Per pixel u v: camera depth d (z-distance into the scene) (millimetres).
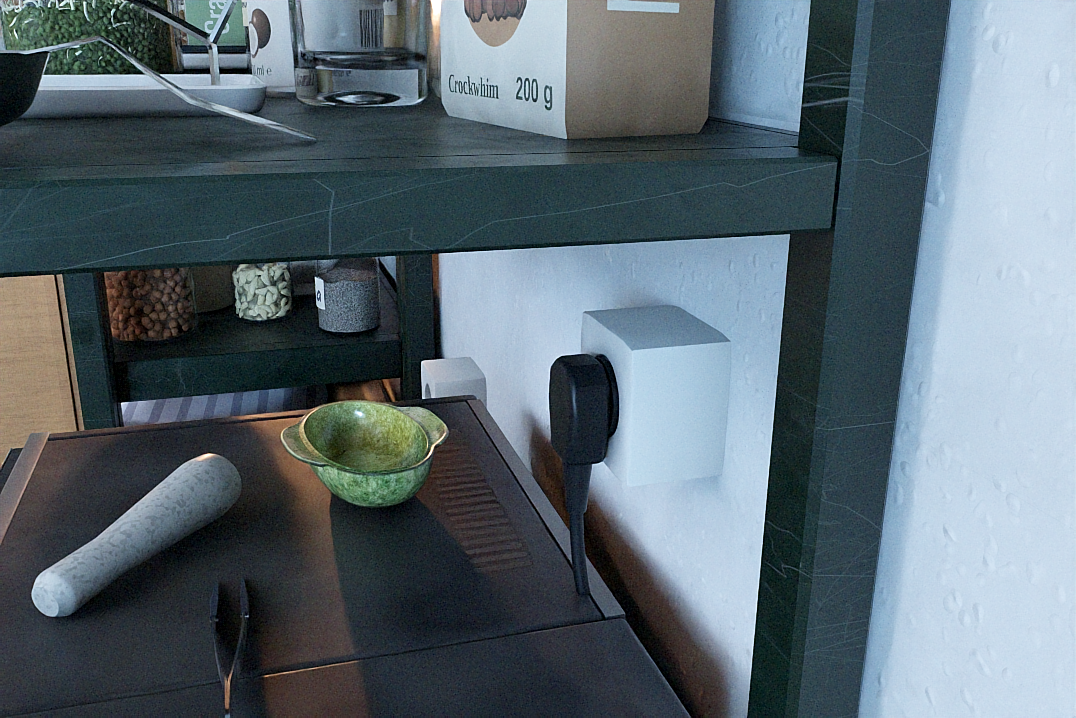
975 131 287
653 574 553
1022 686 287
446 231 255
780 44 382
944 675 320
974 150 288
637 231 271
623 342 437
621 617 472
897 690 345
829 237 292
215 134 327
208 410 1163
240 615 457
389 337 1114
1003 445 286
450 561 517
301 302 1253
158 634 452
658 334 446
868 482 317
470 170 253
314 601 479
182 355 1046
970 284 294
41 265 229
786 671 338
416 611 472
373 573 505
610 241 270
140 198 231
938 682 323
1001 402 286
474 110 379
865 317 298
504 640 450
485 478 613
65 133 326
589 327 477
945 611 317
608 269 581
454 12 382
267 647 443
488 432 683
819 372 303
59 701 407
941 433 312
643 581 568
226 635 452
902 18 271
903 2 270
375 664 432
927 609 325
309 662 434
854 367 302
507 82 350
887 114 279
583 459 458
